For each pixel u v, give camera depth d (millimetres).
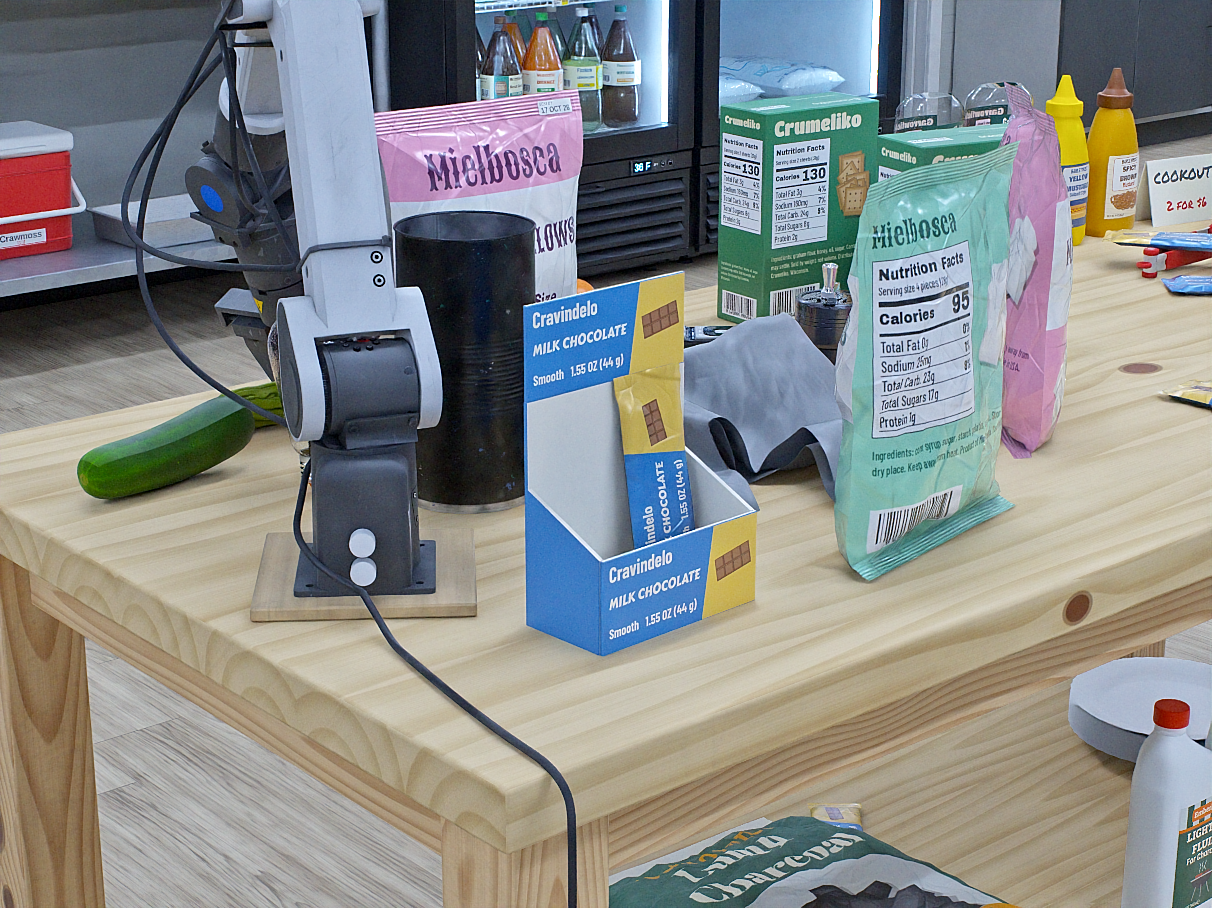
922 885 1945
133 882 2678
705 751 1247
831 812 2325
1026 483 1632
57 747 1744
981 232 1467
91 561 1482
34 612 1702
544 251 1710
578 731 1220
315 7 1387
